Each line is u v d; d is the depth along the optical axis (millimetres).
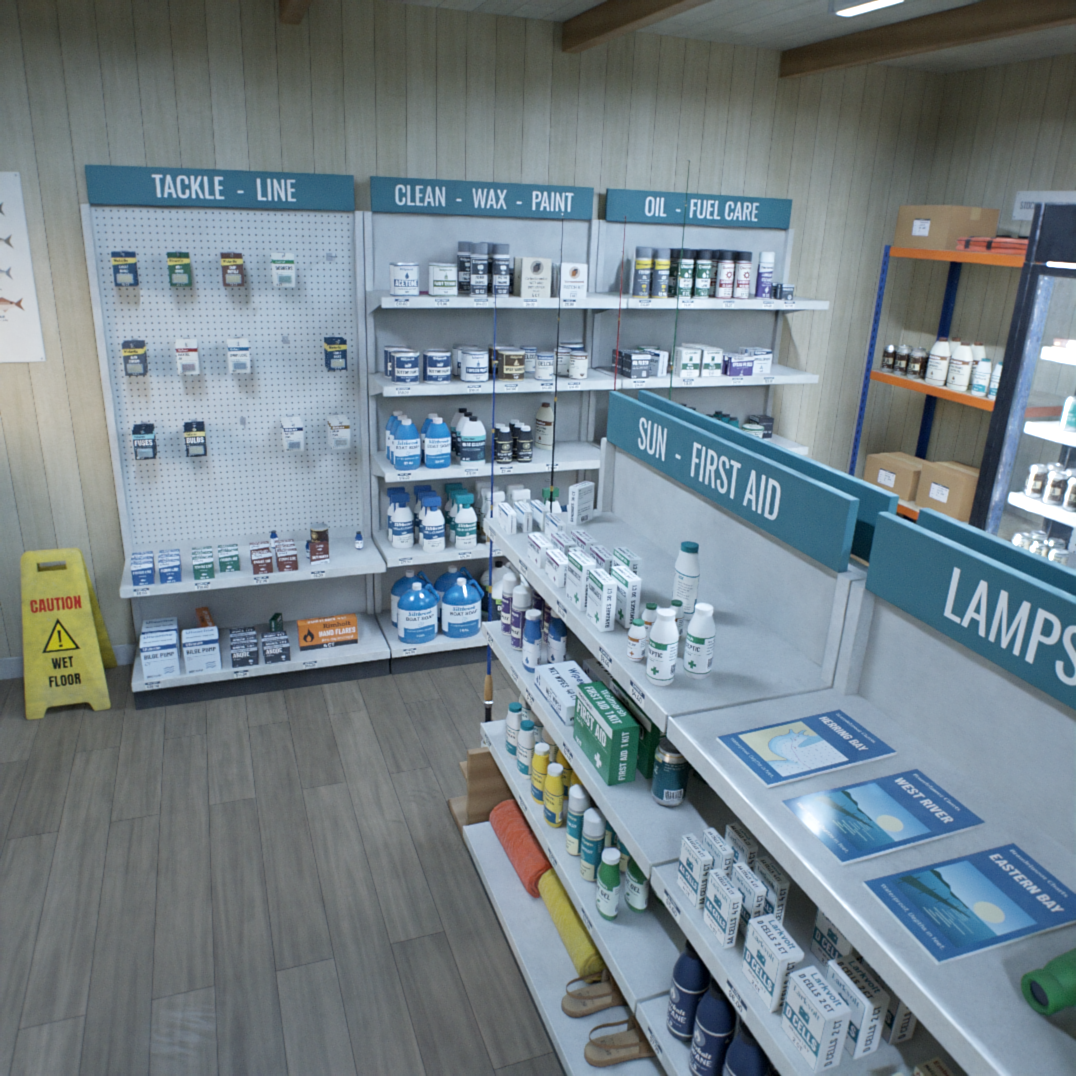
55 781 2897
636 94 3615
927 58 3759
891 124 4081
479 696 3537
